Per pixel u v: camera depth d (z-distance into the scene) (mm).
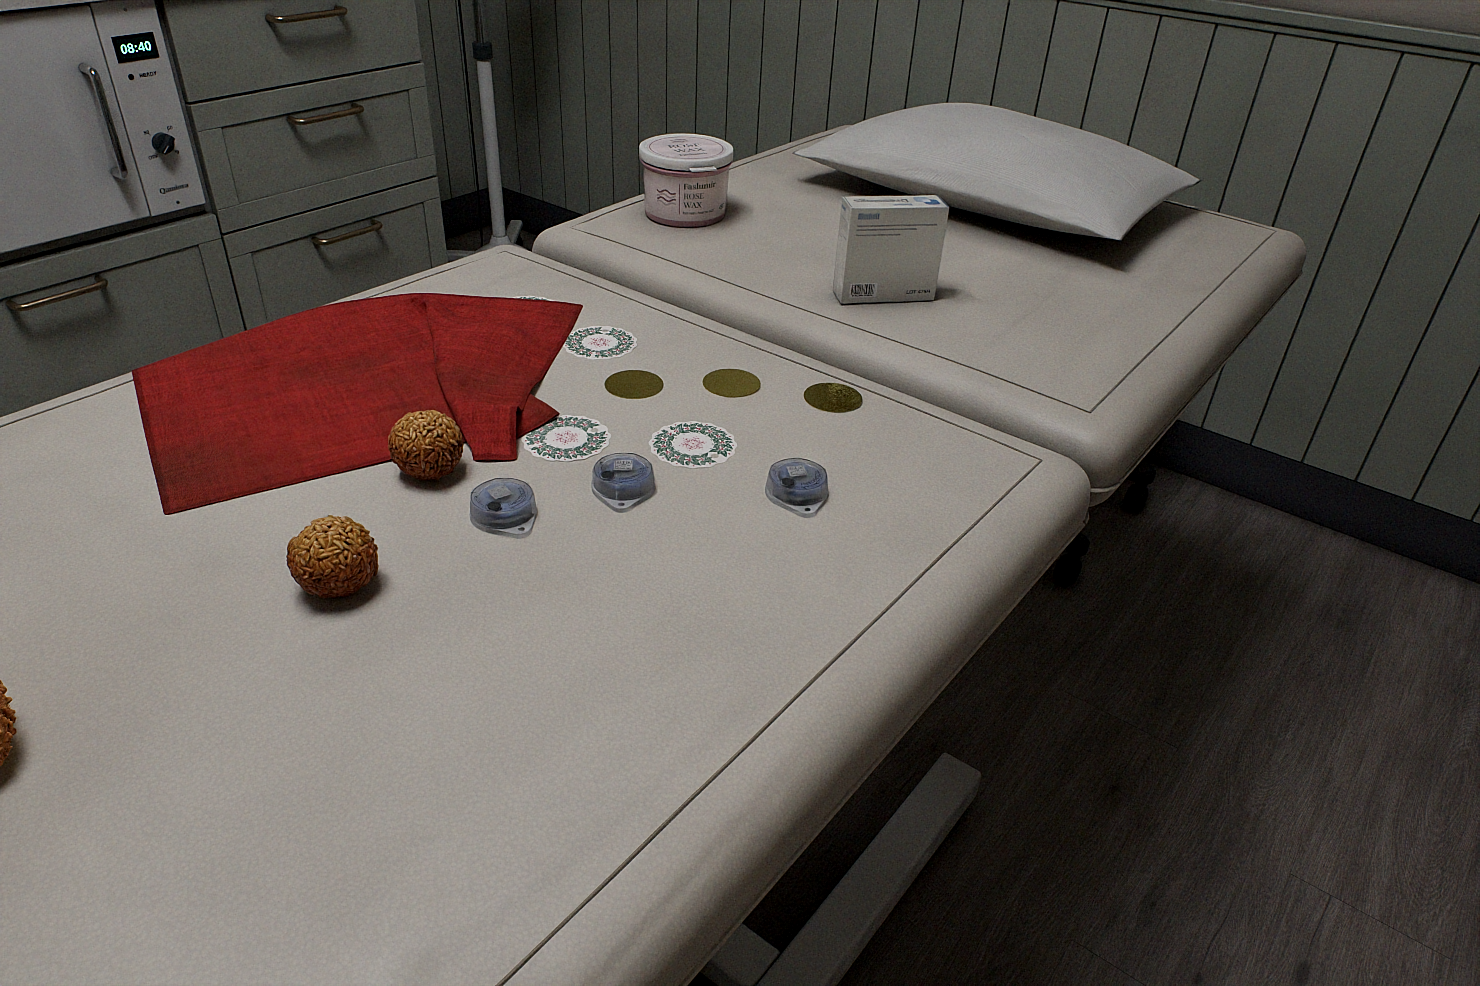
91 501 712
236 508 713
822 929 1173
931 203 1003
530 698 578
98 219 1725
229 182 1878
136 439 780
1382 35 1604
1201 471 2109
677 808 523
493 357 887
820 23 2206
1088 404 895
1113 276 1129
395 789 523
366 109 2044
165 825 499
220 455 763
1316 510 1997
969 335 992
